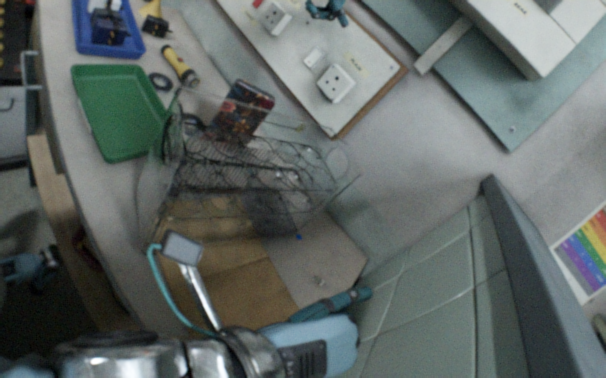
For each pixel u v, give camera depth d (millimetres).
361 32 472
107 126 308
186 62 575
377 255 575
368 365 246
